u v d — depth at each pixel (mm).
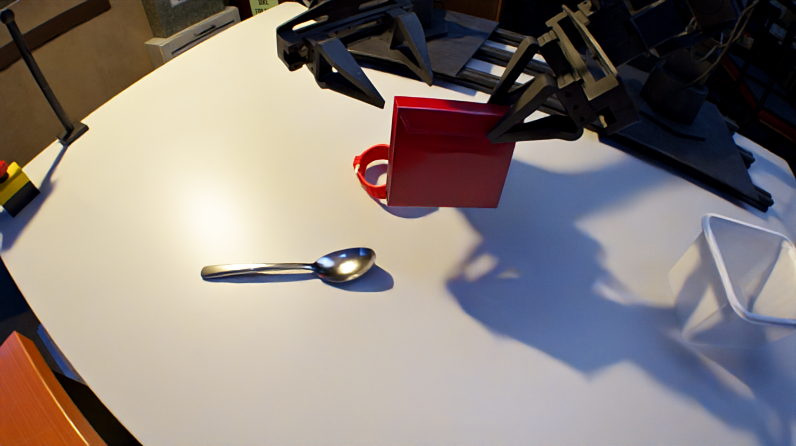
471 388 300
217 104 591
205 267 367
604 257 393
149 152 506
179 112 579
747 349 301
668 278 372
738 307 234
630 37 196
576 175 486
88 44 951
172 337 318
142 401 272
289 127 539
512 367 312
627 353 314
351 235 408
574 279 373
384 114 564
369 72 659
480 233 413
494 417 282
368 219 423
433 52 649
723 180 450
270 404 285
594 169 497
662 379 292
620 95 177
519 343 327
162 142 522
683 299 350
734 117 1256
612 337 327
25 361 291
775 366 281
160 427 259
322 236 406
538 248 401
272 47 750
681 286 362
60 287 341
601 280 372
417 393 297
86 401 377
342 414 283
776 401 253
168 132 539
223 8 1336
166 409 271
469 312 349
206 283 361
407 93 609
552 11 4008
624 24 194
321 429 274
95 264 367
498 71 686
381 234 409
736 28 322
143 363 297
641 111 550
